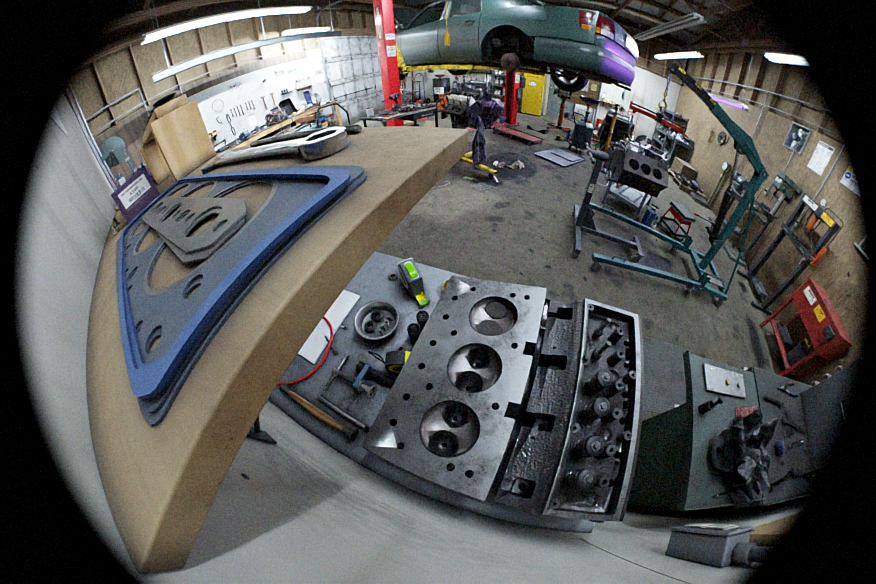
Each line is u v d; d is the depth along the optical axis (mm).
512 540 203
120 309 51
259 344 55
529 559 141
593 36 1204
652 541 163
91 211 144
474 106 2278
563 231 2245
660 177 1298
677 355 1300
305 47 3237
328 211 91
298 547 67
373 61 5278
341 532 109
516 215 2417
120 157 887
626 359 403
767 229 1417
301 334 71
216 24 1381
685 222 1977
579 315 424
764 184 1367
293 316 66
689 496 208
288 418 427
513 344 402
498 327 446
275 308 61
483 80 6034
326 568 61
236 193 123
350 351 562
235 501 72
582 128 3439
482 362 434
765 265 1472
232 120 2810
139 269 77
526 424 438
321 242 78
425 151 128
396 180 104
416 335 543
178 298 60
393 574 78
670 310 1571
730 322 1378
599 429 295
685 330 1426
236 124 2931
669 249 2082
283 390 471
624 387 333
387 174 110
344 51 4222
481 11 1730
